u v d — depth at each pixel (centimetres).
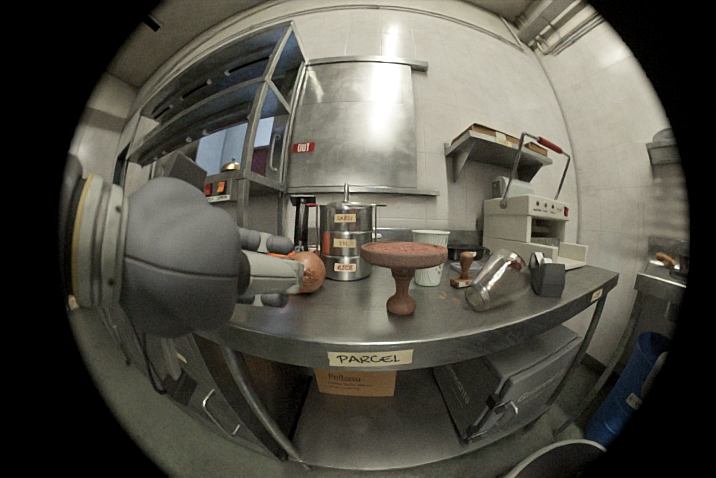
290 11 58.3
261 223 74.3
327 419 46.6
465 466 25.6
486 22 63.6
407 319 22.6
